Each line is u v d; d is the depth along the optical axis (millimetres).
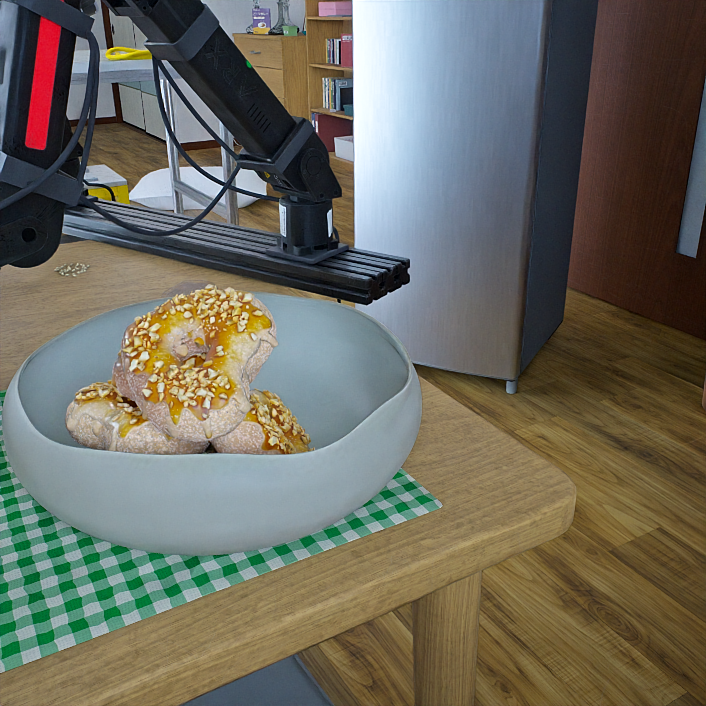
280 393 626
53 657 386
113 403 468
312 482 411
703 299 2405
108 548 462
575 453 1851
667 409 2044
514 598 1405
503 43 1760
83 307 832
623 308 2713
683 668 1254
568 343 2442
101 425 460
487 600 1401
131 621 407
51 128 642
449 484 520
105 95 6965
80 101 6877
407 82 1897
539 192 1939
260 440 438
